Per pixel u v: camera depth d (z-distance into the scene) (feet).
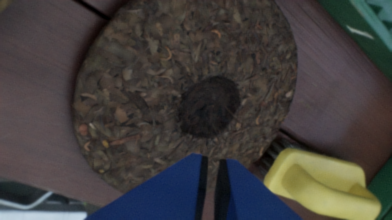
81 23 0.856
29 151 0.932
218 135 1.084
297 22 1.137
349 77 1.355
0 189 1.269
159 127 0.980
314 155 1.279
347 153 1.557
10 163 0.923
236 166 0.364
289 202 1.522
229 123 1.084
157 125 0.975
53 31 0.836
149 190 0.254
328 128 1.427
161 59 0.902
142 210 0.217
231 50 0.979
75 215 1.302
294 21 1.130
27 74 0.850
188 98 1.041
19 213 1.200
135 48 0.872
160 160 1.035
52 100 0.903
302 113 1.324
